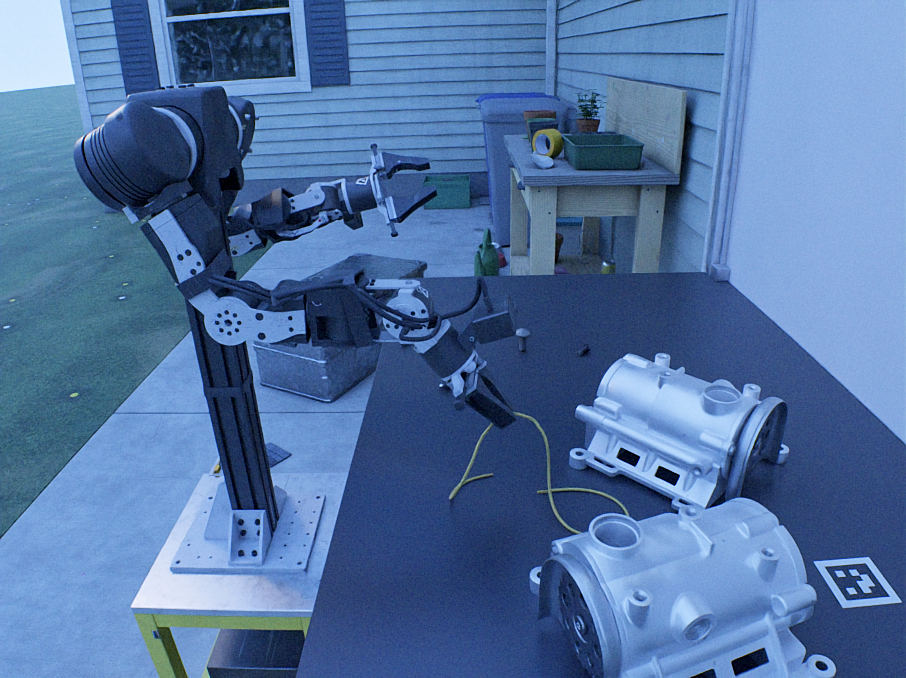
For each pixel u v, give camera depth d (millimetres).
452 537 790
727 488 806
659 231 2273
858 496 821
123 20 5197
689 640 535
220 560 1055
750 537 588
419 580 725
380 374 1201
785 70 1263
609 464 898
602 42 3447
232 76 7619
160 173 680
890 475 857
